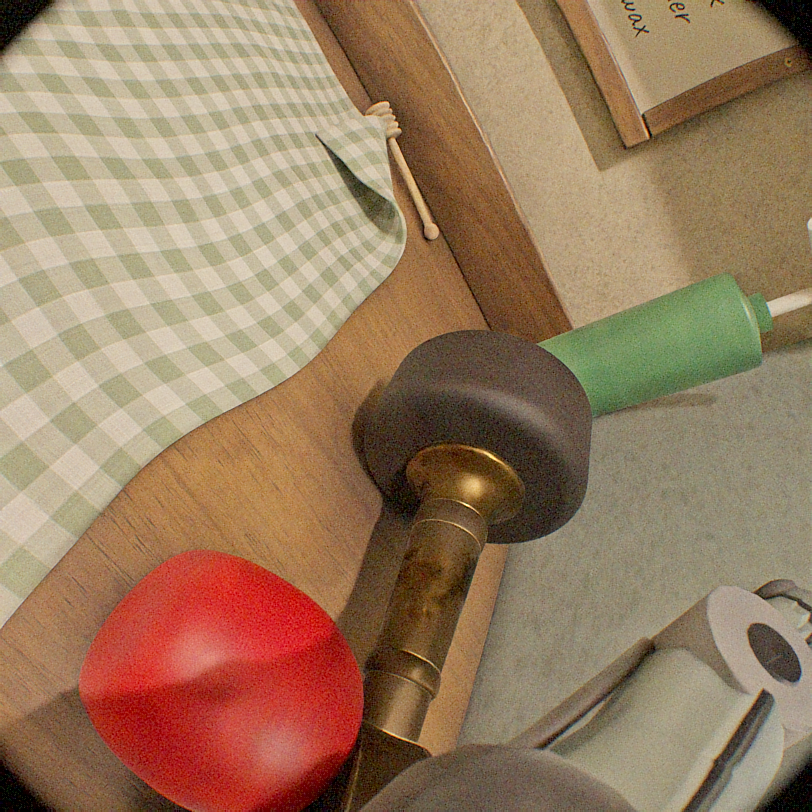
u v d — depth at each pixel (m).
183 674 0.085
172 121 0.187
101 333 0.139
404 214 0.357
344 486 0.211
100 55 0.163
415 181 0.395
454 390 0.173
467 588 0.163
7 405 0.111
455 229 0.403
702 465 0.303
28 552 0.105
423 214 0.369
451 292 0.387
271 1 0.286
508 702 0.230
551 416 0.172
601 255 0.401
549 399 0.177
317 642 0.106
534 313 0.414
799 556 0.209
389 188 0.297
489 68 0.359
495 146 0.388
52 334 0.126
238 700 0.088
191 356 0.164
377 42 0.348
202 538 0.148
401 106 0.368
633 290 0.405
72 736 0.100
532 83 0.354
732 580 0.220
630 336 0.277
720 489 0.276
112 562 0.123
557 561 0.300
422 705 0.133
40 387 0.120
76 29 0.154
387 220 0.307
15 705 0.092
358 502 0.215
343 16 0.346
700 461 0.307
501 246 0.396
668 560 0.254
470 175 0.377
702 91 0.302
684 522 0.271
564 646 0.242
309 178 0.260
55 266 0.131
